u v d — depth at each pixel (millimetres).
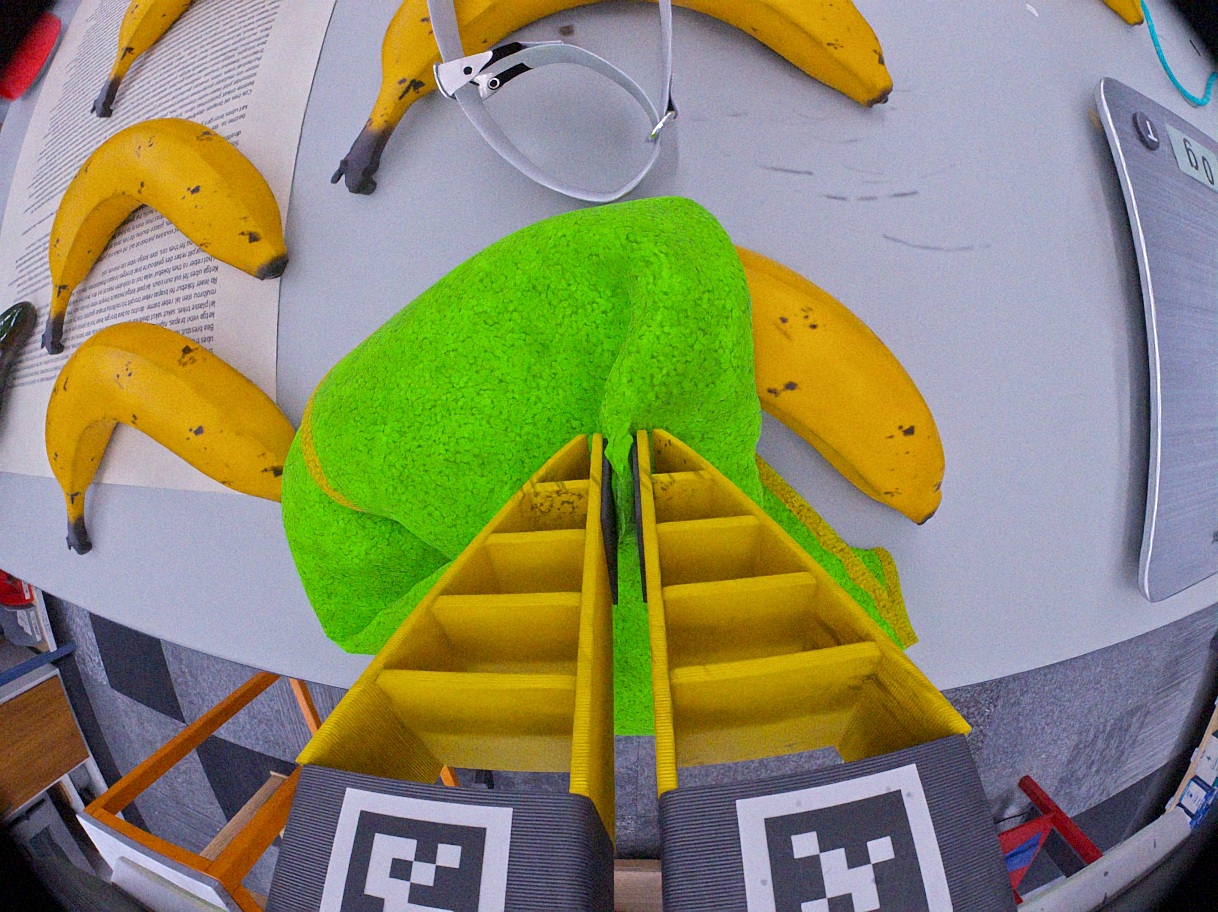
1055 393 137
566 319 104
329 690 1138
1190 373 114
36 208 145
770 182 136
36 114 139
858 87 119
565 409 117
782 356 106
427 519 115
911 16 125
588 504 82
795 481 144
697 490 87
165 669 1178
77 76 136
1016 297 135
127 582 159
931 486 120
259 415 127
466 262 115
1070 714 1068
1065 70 122
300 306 145
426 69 119
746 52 131
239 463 123
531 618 66
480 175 139
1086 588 142
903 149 132
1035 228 132
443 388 110
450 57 102
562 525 91
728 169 136
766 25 112
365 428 111
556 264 99
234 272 144
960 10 123
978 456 140
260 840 386
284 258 134
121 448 153
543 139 137
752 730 61
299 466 119
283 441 132
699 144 136
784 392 110
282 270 136
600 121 136
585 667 55
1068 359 135
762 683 54
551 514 90
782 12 105
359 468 111
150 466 152
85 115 139
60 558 162
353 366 120
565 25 133
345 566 125
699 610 66
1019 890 1153
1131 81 117
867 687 56
